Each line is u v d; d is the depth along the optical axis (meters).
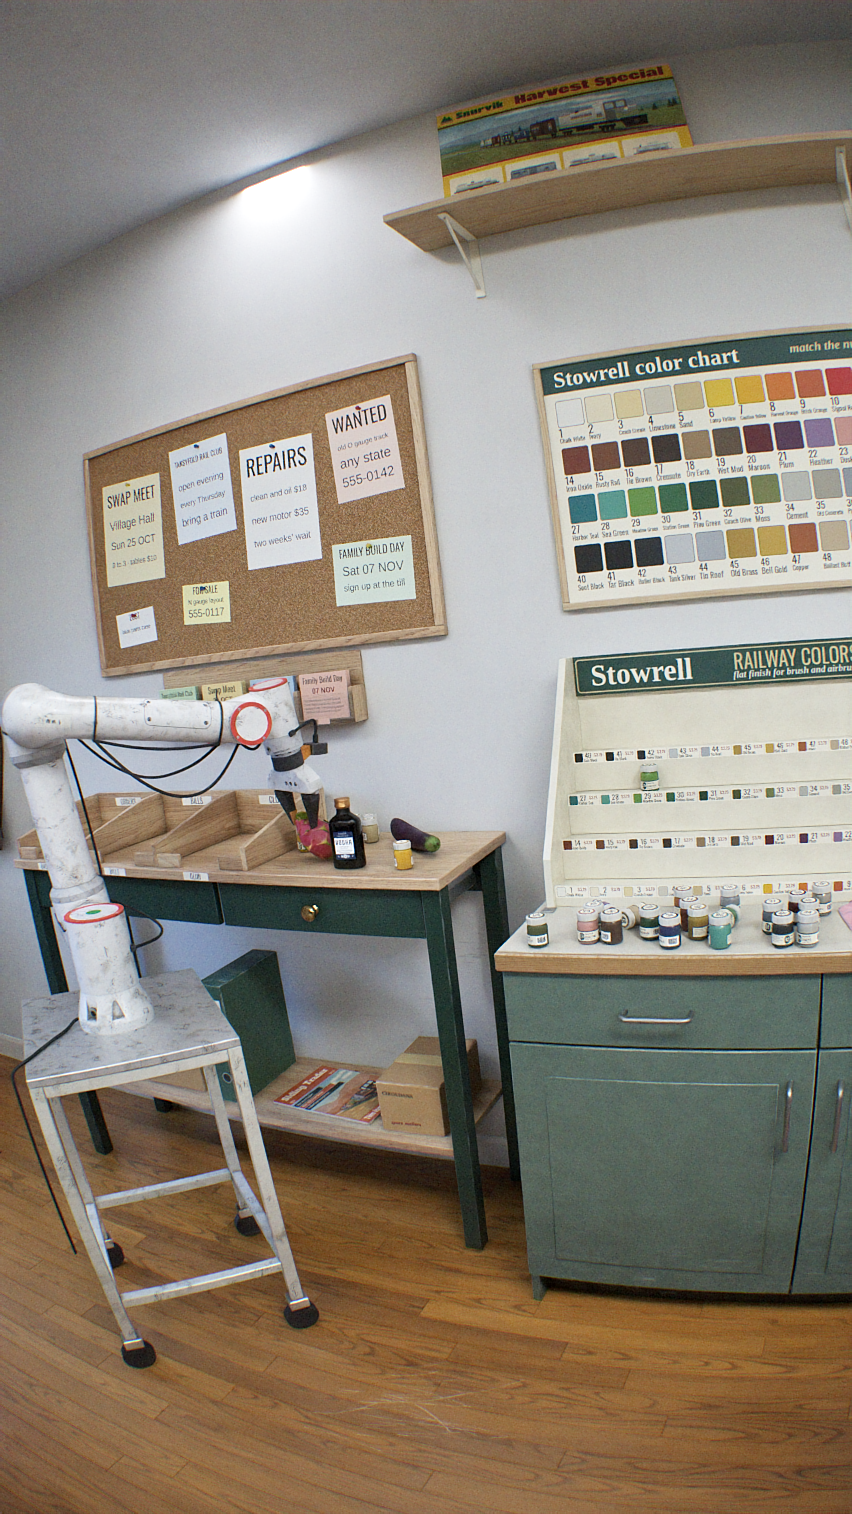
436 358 1.869
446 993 1.685
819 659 1.607
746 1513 0.869
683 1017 1.331
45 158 1.643
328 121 1.762
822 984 1.250
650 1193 1.393
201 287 2.092
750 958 1.263
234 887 1.861
